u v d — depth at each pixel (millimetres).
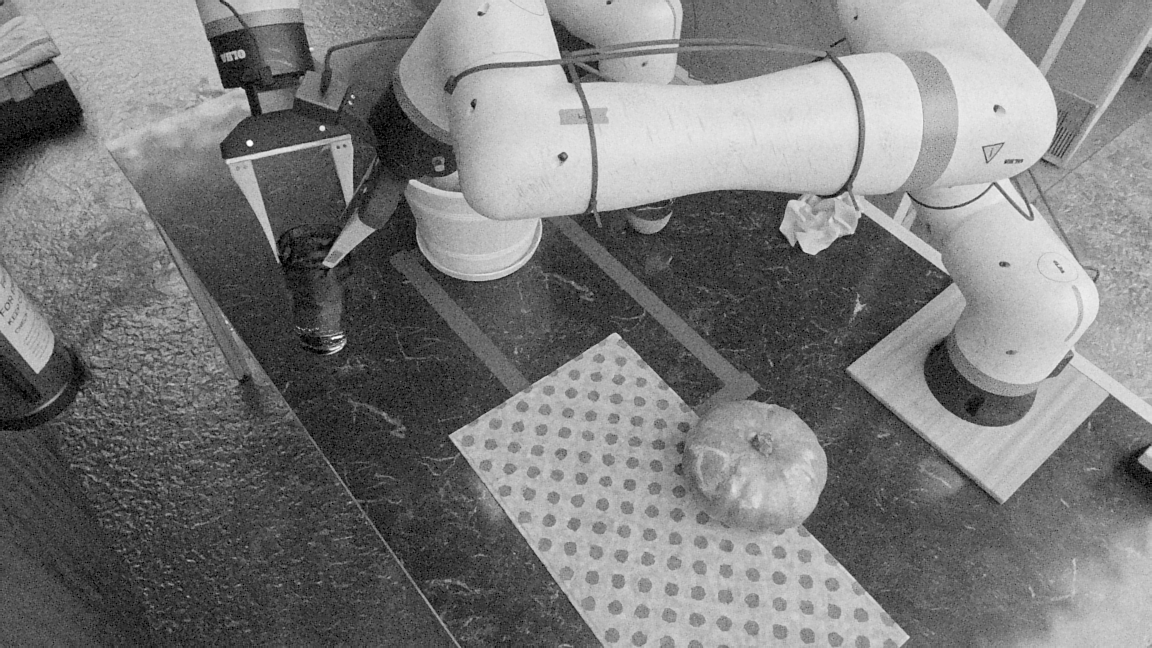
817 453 1070
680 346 1276
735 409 1096
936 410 1208
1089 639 1028
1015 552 1094
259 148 935
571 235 1405
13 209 2397
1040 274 1040
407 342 1263
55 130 2603
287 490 1905
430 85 735
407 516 1096
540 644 1004
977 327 1111
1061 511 1131
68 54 2834
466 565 1059
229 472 1927
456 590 1039
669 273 1363
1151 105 2869
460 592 1038
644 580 1051
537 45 684
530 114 642
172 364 2098
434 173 814
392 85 776
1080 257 2426
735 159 692
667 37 1402
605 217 1434
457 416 1189
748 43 714
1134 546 1104
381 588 1778
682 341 1281
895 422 1207
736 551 1078
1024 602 1054
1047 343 1053
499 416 1186
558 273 1355
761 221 1441
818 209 1425
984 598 1056
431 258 1359
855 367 1249
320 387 1210
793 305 1331
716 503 1035
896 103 699
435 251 1319
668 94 680
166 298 2223
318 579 1785
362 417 1182
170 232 1379
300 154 1502
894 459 1171
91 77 2764
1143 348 2234
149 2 3031
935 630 1029
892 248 1413
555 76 680
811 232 1382
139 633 1576
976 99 716
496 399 1208
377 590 1775
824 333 1300
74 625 1202
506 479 1128
